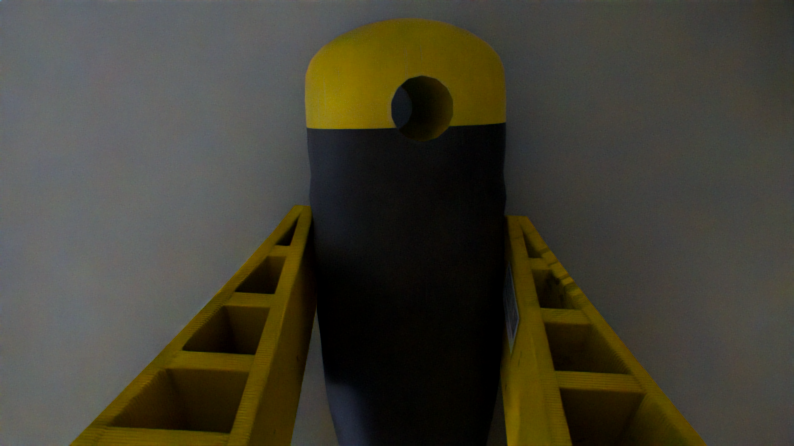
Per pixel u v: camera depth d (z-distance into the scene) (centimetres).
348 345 9.0
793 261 11.8
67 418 12.5
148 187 11.7
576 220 11.7
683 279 11.8
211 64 11.3
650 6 11.1
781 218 11.6
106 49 11.3
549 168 11.5
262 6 11.2
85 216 11.8
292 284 8.8
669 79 11.3
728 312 11.9
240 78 11.4
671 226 11.7
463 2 11.1
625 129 11.4
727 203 11.6
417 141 8.3
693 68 11.2
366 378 9.1
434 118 9.3
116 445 6.5
